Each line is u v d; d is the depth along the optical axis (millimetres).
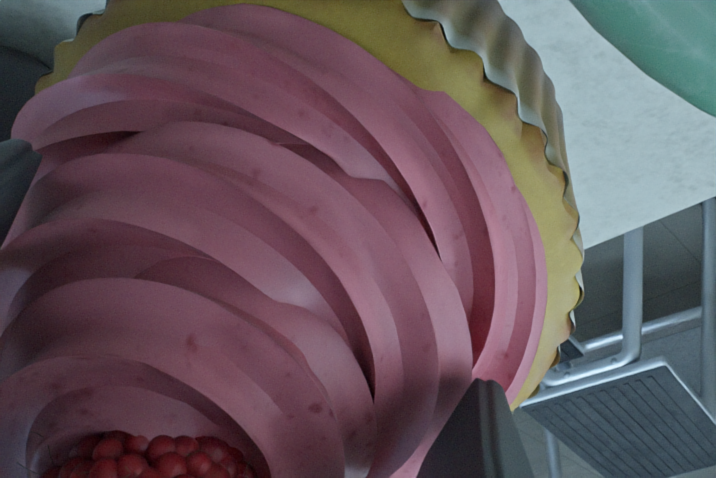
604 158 238
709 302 1722
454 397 107
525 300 110
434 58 103
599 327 2204
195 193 92
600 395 1362
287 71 97
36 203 99
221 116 100
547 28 203
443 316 102
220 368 88
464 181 101
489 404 100
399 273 96
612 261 1996
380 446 107
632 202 253
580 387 1349
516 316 111
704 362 1670
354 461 101
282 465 92
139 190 93
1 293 101
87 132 100
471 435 97
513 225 107
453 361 104
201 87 97
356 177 100
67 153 103
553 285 115
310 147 101
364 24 102
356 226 95
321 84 97
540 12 199
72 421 87
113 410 87
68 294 90
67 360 86
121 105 101
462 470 94
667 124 230
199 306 87
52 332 90
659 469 1593
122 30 105
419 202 100
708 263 1761
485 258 104
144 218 91
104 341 87
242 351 89
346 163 100
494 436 94
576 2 80
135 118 100
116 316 88
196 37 100
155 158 92
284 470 92
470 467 93
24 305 96
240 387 88
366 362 98
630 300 1378
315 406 91
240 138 95
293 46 101
